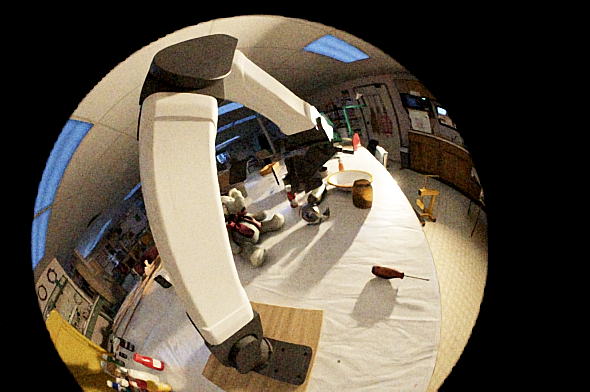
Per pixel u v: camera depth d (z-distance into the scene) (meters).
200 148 0.069
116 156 1.012
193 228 0.080
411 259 0.182
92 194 1.071
